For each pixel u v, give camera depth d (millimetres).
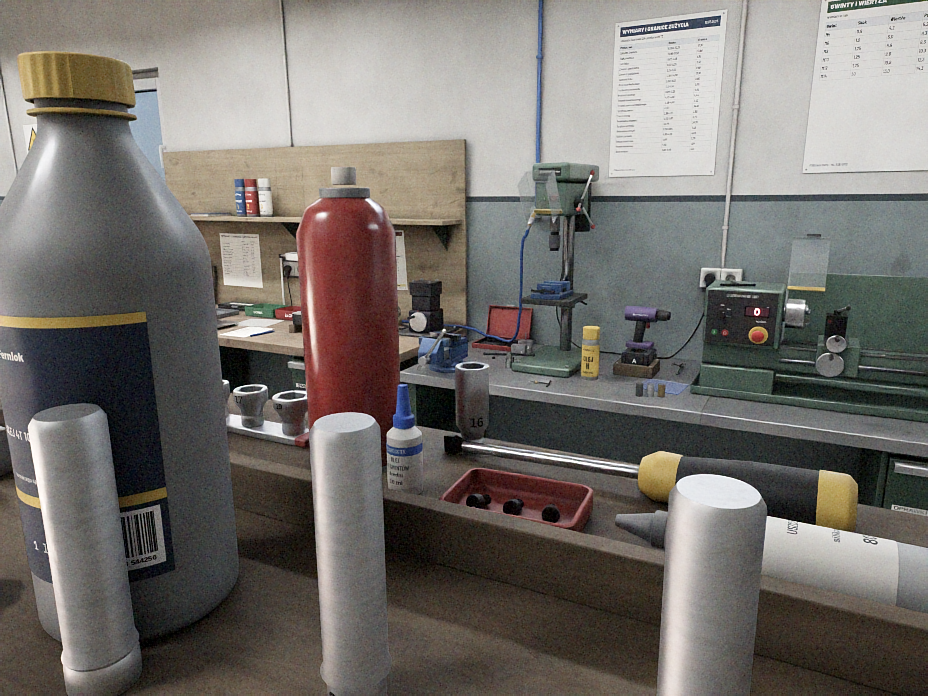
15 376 254
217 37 3625
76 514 236
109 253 247
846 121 2405
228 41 3597
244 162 3674
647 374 2532
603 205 2862
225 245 3867
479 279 3206
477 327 3265
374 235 419
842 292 2393
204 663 272
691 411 2157
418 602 311
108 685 252
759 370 2303
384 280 431
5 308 248
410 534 346
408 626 294
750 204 2603
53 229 243
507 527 319
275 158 3571
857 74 2363
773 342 2250
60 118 254
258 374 4013
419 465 416
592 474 450
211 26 3628
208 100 3746
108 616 249
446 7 3001
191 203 3921
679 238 2749
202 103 3770
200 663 272
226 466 307
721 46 2535
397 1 3103
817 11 2381
